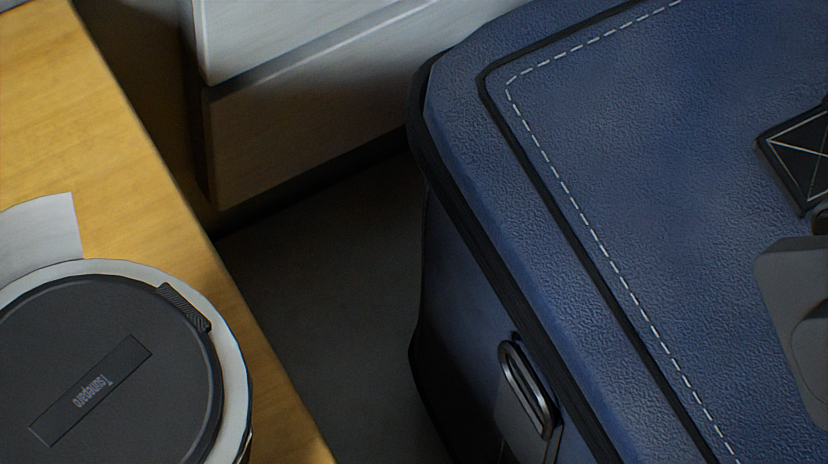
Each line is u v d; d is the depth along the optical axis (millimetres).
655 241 766
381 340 1016
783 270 374
